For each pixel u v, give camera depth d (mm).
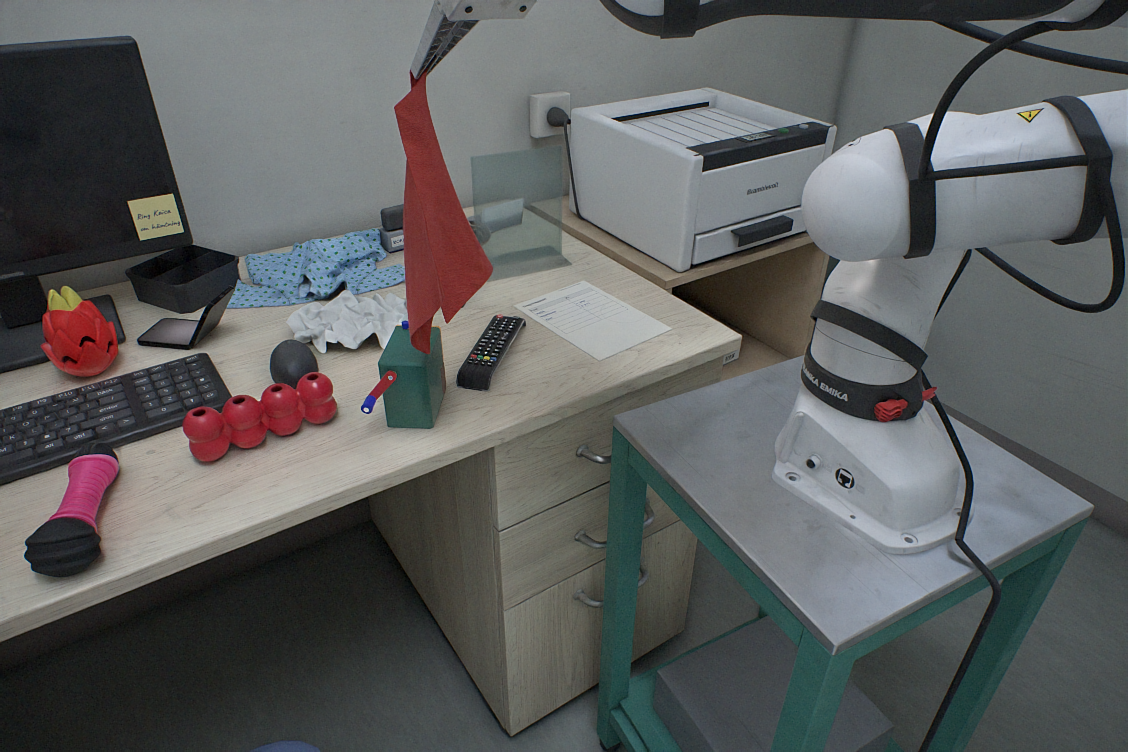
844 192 611
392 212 1312
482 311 1164
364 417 927
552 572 1146
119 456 859
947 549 753
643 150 1307
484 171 1534
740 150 1269
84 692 1402
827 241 643
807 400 807
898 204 598
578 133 1455
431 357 884
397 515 1517
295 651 1482
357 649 1487
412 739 1331
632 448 919
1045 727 1362
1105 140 521
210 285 1166
